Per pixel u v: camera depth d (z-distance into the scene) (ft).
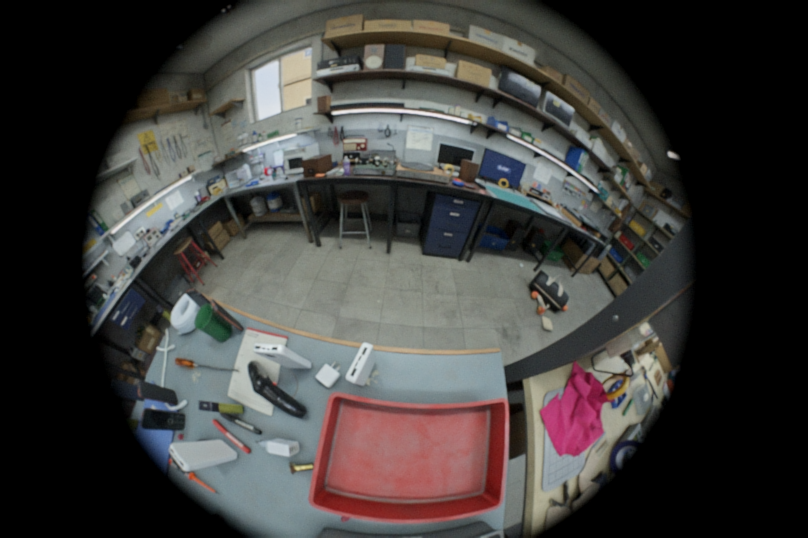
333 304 4.140
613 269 4.487
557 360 0.616
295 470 0.381
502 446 0.470
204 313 0.863
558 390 0.656
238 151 4.039
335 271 4.955
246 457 0.342
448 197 4.013
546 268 5.718
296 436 0.603
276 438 0.539
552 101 1.871
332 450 0.578
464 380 0.981
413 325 3.866
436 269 5.254
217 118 2.832
